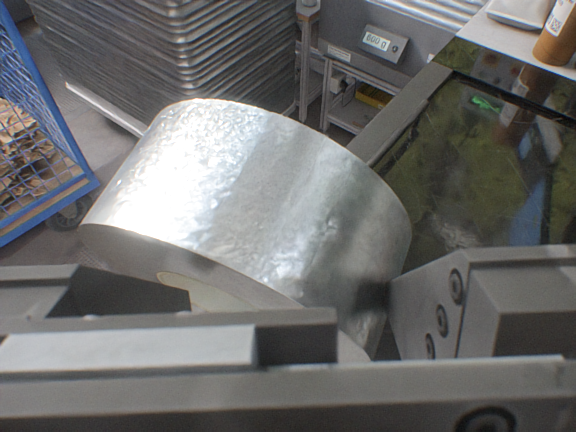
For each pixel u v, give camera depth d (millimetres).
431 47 1514
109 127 2249
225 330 69
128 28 1447
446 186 737
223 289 174
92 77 1881
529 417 57
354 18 1628
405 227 194
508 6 1006
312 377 59
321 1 1669
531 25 1005
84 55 1788
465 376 59
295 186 157
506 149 796
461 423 57
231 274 148
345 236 162
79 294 91
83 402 57
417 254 653
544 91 884
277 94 1927
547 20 1004
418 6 1492
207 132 167
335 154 168
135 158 179
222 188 153
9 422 56
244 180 155
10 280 88
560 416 57
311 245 153
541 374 58
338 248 159
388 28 1569
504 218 699
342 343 173
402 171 755
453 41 987
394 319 162
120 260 209
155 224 149
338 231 160
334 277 156
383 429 57
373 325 175
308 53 1947
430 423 57
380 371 60
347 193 166
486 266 88
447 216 698
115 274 109
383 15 1548
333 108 2108
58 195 1621
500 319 76
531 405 56
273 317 71
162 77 1504
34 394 58
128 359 64
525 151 794
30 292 87
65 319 73
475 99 881
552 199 726
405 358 147
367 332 170
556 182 749
